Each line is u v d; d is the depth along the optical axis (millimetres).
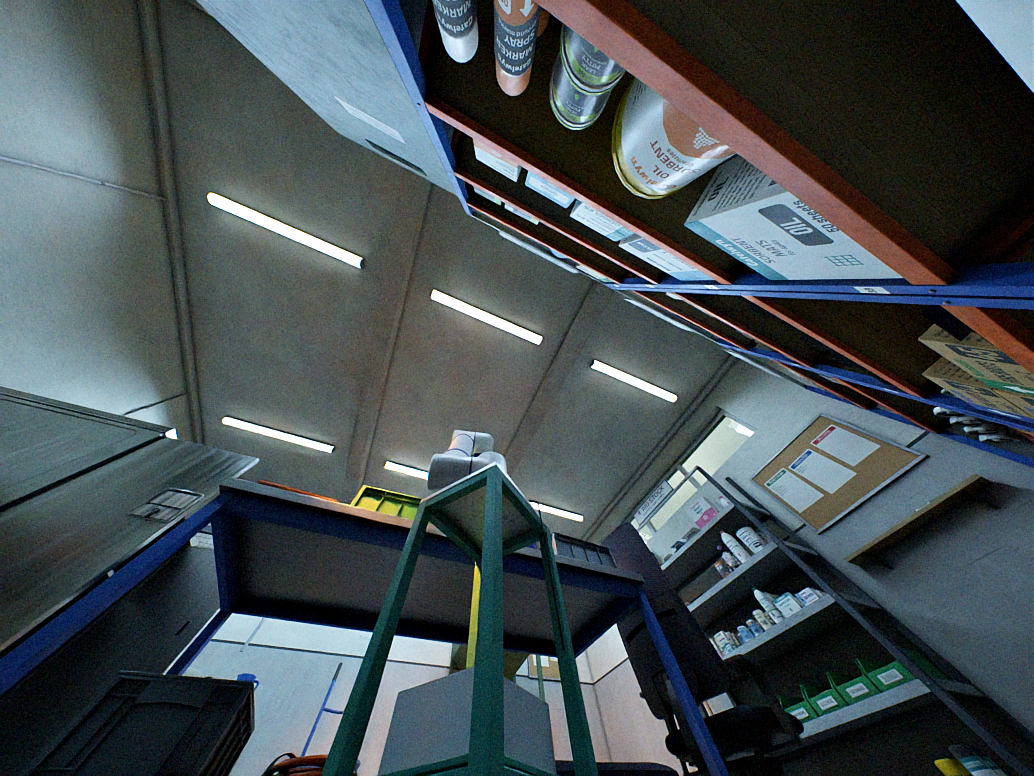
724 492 2082
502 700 369
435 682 463
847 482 1761
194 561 1527
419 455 3270
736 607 2059
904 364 925
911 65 300
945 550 1367
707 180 660
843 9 279
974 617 1244
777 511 2057
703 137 365
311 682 2251
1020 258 402
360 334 2570
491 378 2844
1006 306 375
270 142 1919
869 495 1652
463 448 1299
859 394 1717
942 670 1270
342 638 2560
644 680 1249
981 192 360
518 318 2570
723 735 990
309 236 2147
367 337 2586
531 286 2443
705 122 315
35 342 1659
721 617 2126
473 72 557
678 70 274
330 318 2490
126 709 578
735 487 2347
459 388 2881
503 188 947
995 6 167
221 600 1063
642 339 2724
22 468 930
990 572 1246
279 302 2406
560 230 994
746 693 1868
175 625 1298
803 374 1599
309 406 2896
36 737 957
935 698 1219
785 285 610
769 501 2126
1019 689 1111
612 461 3460
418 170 1188
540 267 2374
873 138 328
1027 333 430
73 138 1529
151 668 1169
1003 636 1174
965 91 312
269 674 2199
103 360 1996
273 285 2341
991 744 949
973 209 369
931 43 293
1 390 1122
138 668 1157
